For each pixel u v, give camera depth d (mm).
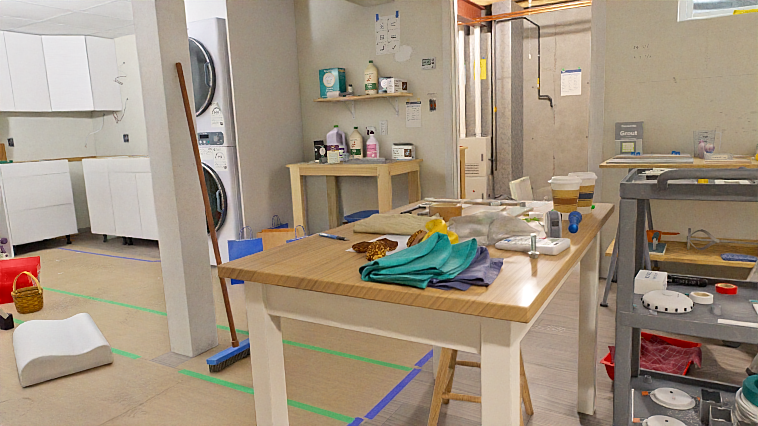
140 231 4891
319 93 4359
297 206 3998
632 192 1333
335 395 2051
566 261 1070
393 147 3958
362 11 4029
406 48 3889
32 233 4979
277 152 4248
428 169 3957
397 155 3954
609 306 2895
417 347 2464
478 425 1803
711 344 2359
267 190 4165
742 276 3036
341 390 2088
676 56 3028
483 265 988
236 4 3795
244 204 3953
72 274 4122
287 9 4276
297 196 3982
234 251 3633
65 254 4877
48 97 5338
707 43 2942
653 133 3151
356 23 4072
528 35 6020
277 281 1076
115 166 4927
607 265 3408
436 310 951
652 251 2806
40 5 4154
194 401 2052
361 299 1035
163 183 2368
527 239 1211
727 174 1172
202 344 2510
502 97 5641
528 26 6004
